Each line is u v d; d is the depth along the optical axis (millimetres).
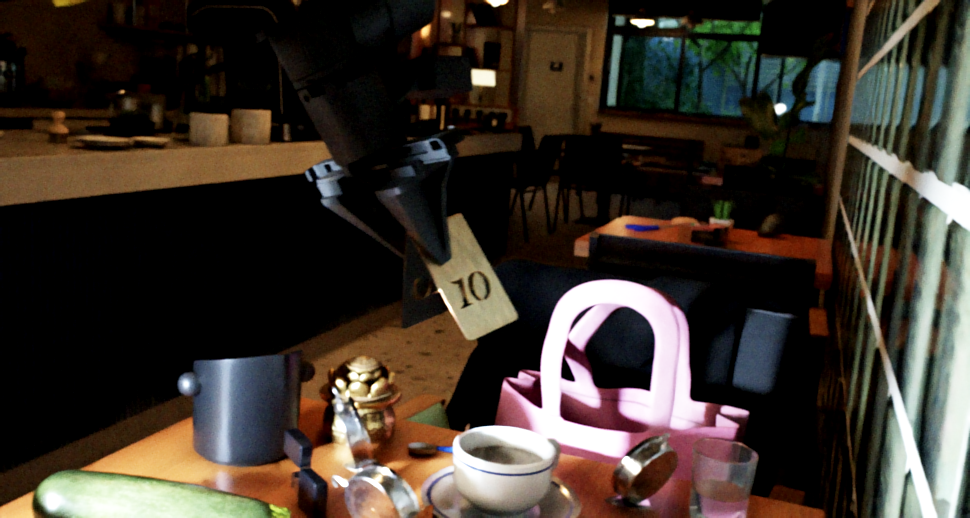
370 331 4089
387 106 613
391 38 625
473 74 10958
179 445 925
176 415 2847
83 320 2402
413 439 989
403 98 636
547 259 6255
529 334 1462
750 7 10811
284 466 895
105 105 5009
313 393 3224
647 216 9115
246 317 3108
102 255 2435
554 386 1058
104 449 2560
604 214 8276
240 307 3076
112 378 2526
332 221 3594
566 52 11801
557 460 863
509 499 780
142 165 2468
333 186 651
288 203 3268
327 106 597
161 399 2743
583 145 7408
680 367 1089
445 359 3752
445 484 852
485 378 1449
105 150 2417
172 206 2668
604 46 11510
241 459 879
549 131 12022
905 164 1048
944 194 719
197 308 2846
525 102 12088
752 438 1295
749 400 1306
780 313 1306
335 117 599
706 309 1309
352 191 652
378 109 606
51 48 5087
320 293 3580
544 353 1059
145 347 2639
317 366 3531
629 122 11471
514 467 774
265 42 3167
